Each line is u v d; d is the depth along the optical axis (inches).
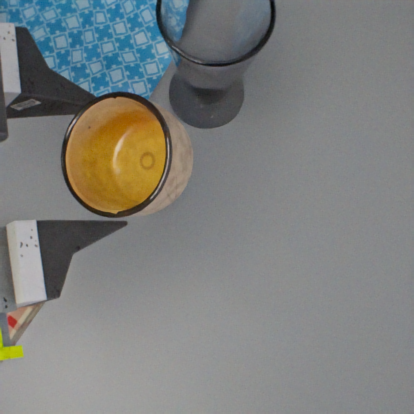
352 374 23.01
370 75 24.27
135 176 15.31
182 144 14.03
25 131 23.68
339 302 23.29
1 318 12.63
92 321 22.98
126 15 24.09
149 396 22.74
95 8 23.95
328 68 24.26
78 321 22.97
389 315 23.28
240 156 23.78
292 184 23.72
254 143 23.85
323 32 24.41
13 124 23.69
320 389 22.92
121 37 24.08
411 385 23.01
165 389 22.78
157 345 22.95
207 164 23.72
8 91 13.03
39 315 22.95
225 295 23.21
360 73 24.27
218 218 23.51
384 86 24.24
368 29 24.49
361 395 22.93
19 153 23.58
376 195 23.76
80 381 22.73
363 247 23.53
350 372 23.02
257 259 23.38
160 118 13.51
